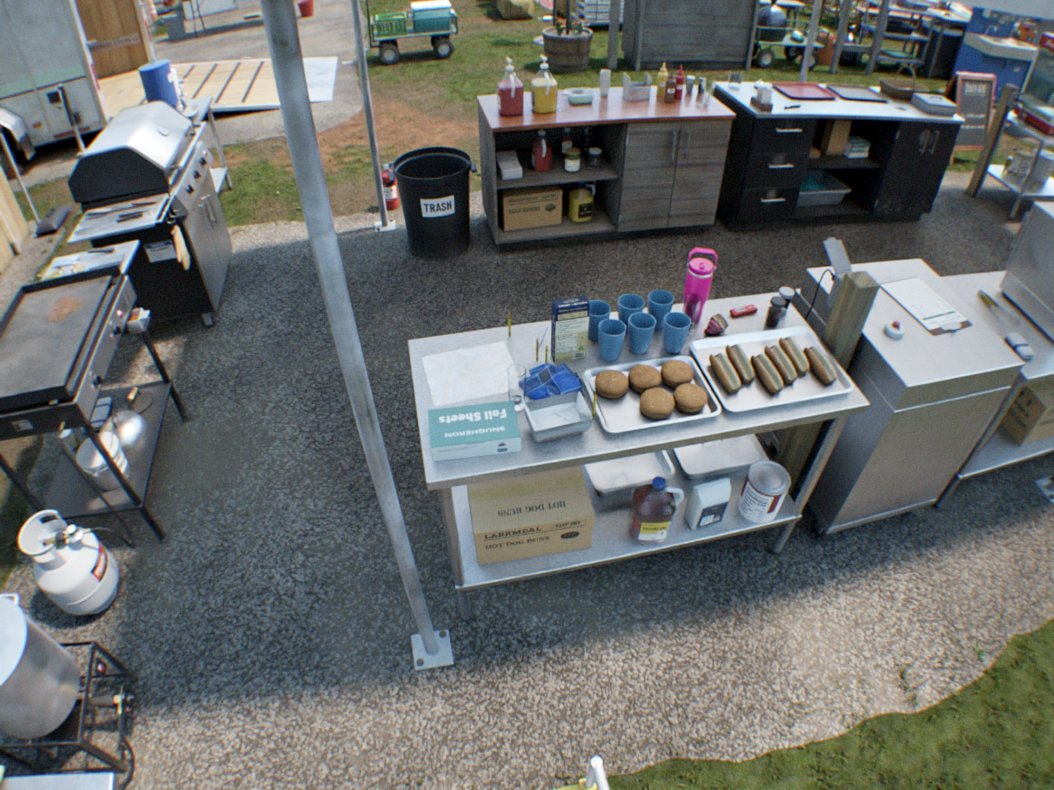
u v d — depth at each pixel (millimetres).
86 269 2520
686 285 2070
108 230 2707
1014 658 2135
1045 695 2010
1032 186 4713
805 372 1971
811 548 2554
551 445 1776
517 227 4107
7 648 1490
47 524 2141
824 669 2177
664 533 2222
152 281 3265
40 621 2238
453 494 2424
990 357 1980
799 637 2275
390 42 7444
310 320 3637
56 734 1714
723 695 2129
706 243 4233
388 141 5492
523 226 4113
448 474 1704
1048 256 2135
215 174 4694
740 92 3937
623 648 2268
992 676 2094
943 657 2156
